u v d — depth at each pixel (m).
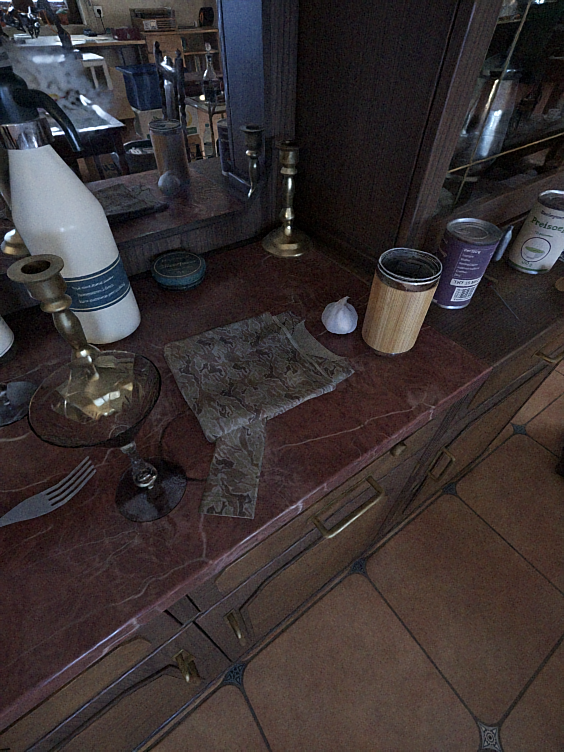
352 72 0.508
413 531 1.212
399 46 0.443
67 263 0.413
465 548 1.178
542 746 0.886
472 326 0.538
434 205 0.535
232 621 0.537
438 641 1.015
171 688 0.607
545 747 0.885
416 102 0.453
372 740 0.887
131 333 0.525
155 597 0.301
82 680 0.349
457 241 0.497
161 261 0.607
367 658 0.989
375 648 1.003
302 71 0.579
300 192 0.704
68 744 0.446
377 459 0.490
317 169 0.640
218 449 0.391
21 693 0.263
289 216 0.648
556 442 1.449
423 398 0.445
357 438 0.405
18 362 0.484
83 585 0.307
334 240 0.672
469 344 0.511
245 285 0.609
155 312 0.558
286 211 0.646
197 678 0.545
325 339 0.518
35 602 0.300
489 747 0.883
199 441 0.402
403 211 0.535
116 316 0.485
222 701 0.931
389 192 0.538
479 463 1.385
